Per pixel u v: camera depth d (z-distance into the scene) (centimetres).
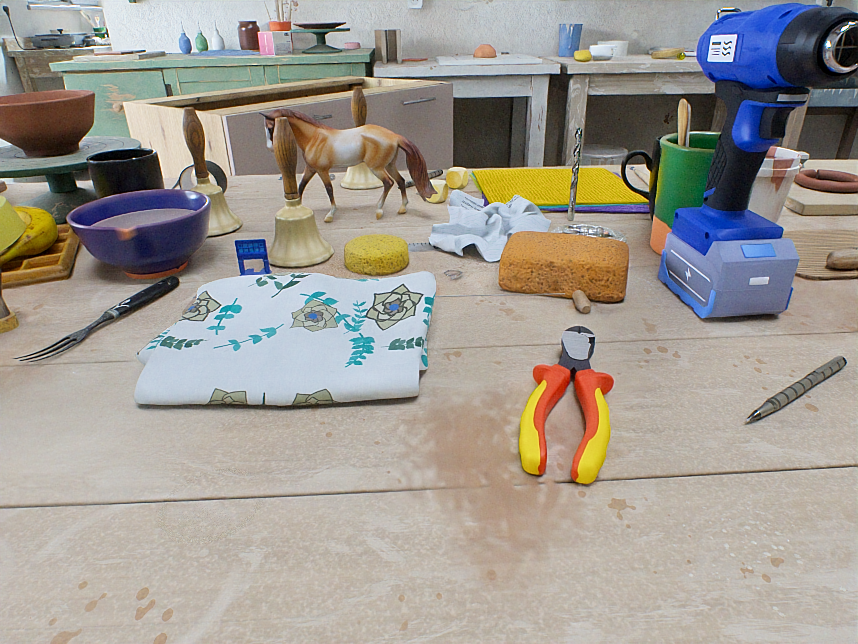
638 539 31.3
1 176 75.3
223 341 45.8
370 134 75.2
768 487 34.5
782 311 53.0
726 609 27.4
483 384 44.9
